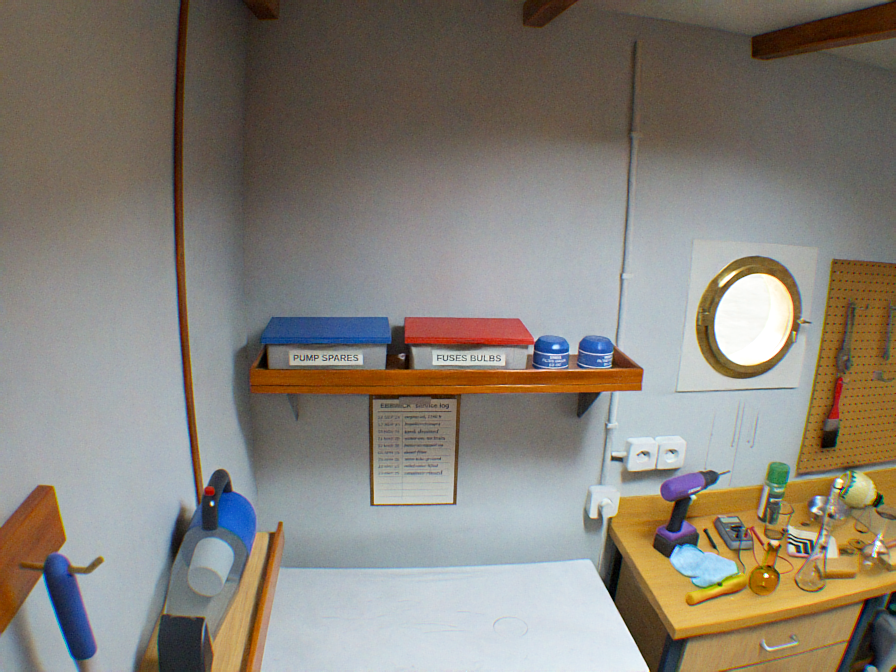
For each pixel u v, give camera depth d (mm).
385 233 1556
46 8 481
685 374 1725
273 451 1661
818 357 1773
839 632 1450
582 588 1605
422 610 1508
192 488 1060
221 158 1260
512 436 1721
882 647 1878
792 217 1657
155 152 853
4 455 459
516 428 1717
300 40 1420
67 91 555
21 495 483
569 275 1630
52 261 558
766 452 1833
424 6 1431
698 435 1787
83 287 636
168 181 924
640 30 1493
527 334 1456
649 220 1617
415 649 1367
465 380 1414
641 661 1321
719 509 1844
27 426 505
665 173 1591
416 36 1447
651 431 1765
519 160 1546
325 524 1729
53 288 563
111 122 682
